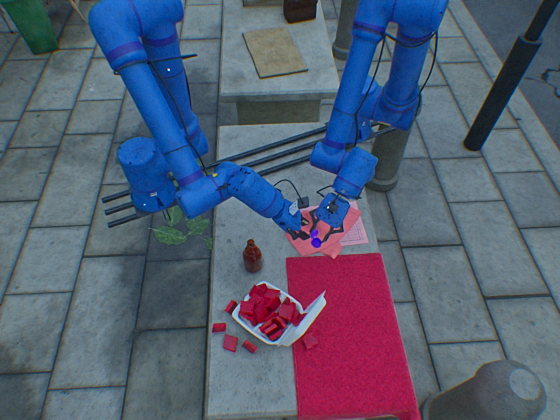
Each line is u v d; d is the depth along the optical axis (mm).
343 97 1429
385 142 2550
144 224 2720
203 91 3555
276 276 1604
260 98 2314
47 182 2943
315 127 2113
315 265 1628
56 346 2238
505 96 2690
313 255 1660
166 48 1269
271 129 2106
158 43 1247
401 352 1422
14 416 2032
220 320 1498
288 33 2611
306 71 2401
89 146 3159
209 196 1269
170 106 1464
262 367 1398
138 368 2167
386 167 2702
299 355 1418
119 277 2487
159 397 2081
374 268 1618
